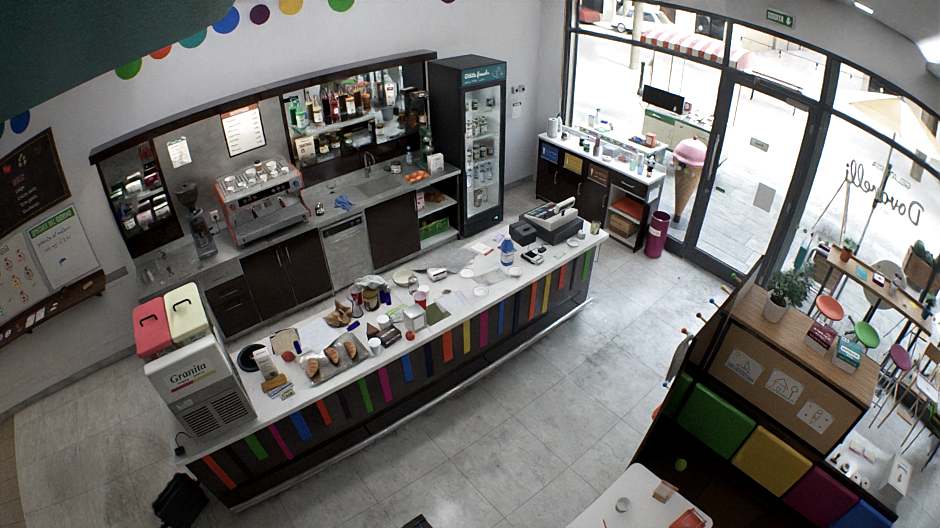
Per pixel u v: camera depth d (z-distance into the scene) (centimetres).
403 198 436.5
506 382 351.3
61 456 242.7
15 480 188.7
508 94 533.9
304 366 248.8
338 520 252.2
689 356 174.3
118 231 311.2
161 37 38.1
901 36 177.7
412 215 453.8
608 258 483.6
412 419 322.5
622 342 381.3
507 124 556.9
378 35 393.6
